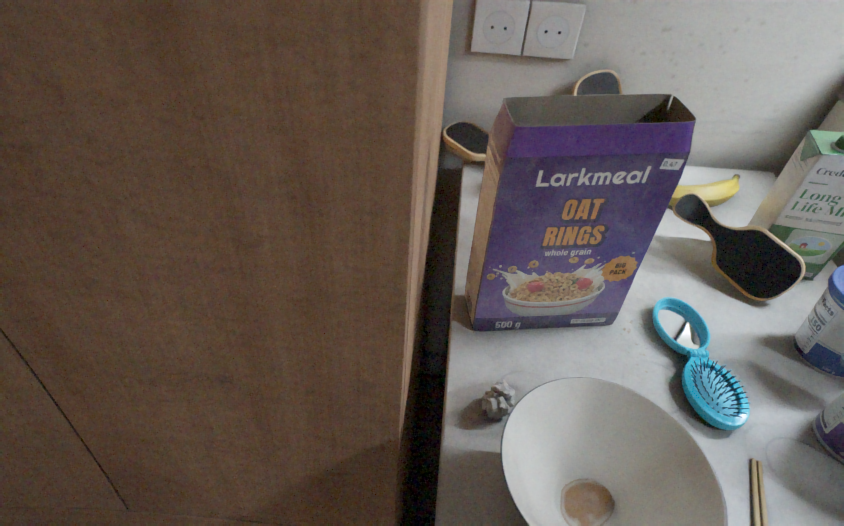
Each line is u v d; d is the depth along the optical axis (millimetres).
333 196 402
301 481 719
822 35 894
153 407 627
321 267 453
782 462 615
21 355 582
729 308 774
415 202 424
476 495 565
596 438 576
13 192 431
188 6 322
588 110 586
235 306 497
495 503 561
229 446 673
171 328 527
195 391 597
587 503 558
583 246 631
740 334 741
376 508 752
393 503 737
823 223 760
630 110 592
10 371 598
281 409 607
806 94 953
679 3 873
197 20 327
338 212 412
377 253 436
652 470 548
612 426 572
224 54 339
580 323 729
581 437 578
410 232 419
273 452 674
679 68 937
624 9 884
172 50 341
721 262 791
